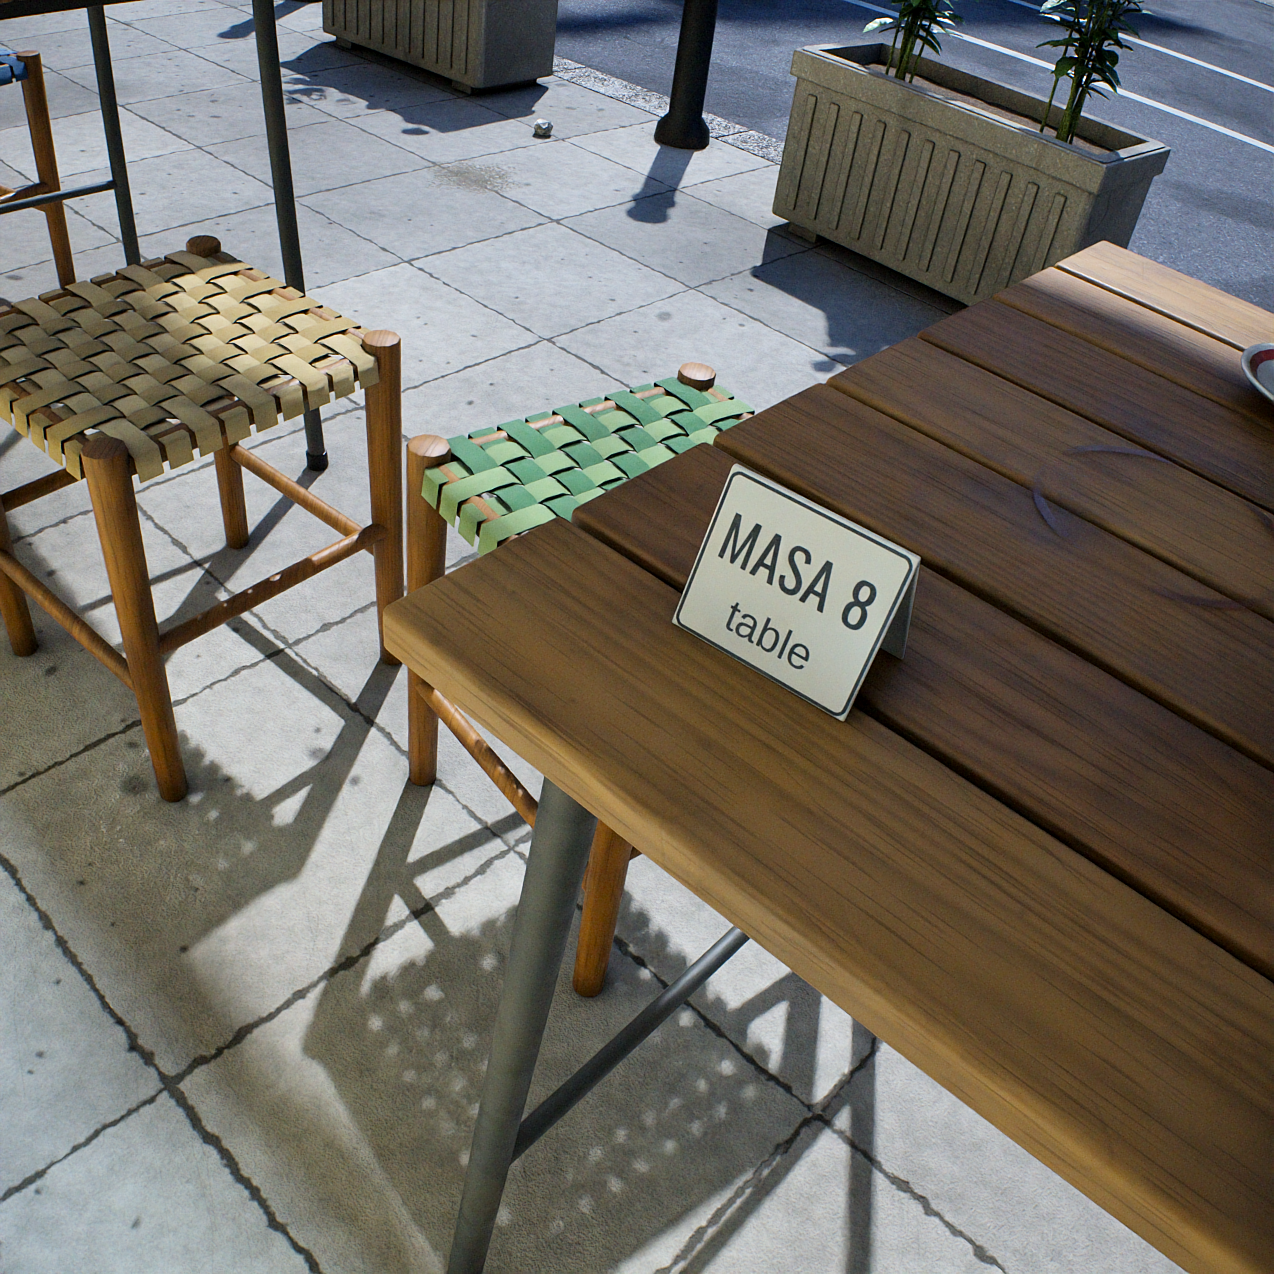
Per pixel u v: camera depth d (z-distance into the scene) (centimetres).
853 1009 31.1
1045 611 43.4
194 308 113.3
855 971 30.5
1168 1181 26.6
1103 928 32.3
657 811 33.8
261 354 107.2
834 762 36.1
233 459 140.6
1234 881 34.3
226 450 139.7
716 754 35.8
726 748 36.0
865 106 228.0
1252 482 53.4
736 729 36.7
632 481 46.6
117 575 98.1
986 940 31.6
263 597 113.6
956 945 31.4
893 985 30.2
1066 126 213.0
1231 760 38.4
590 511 44.7
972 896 32.7
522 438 100.9
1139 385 59.6
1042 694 39.8
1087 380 59.1
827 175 241.7
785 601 37.7
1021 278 220.2
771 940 32.3
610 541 44.0
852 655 36.8
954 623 42.2
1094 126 222.4
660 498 45.9
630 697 37.2
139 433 95.0
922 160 223.7
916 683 39.4
